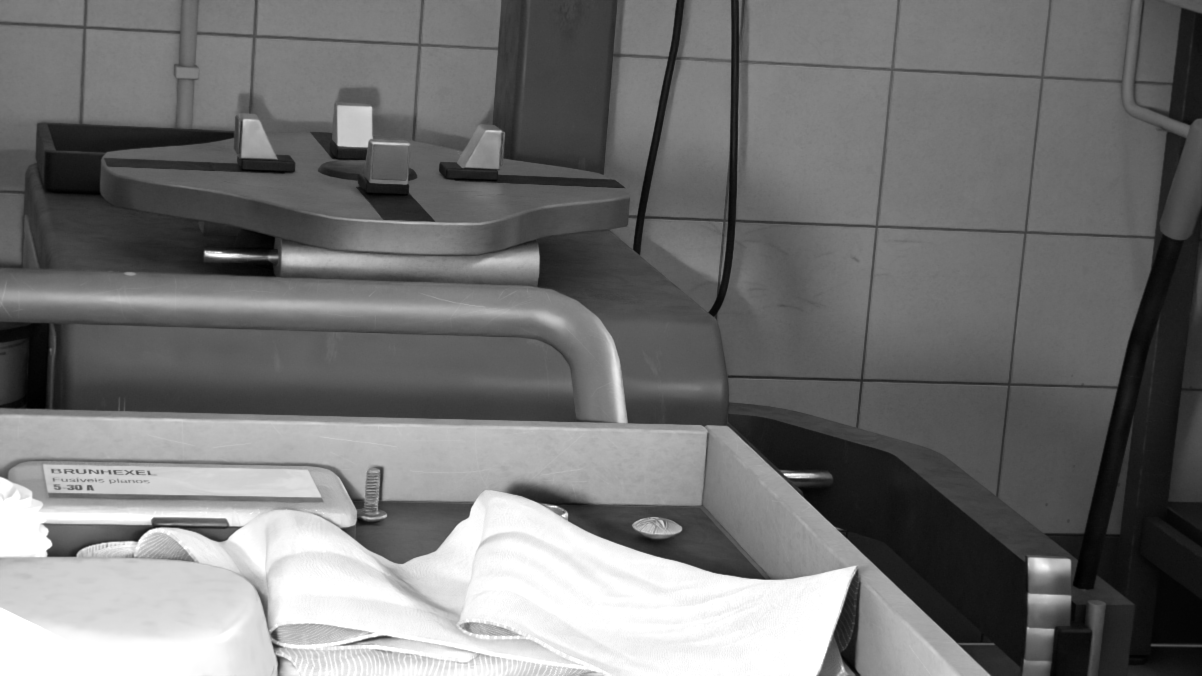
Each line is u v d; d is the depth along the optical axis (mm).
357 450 1339
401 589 1165
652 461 1370
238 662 969
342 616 1103
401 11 3744
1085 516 4088
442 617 1146
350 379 2829
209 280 1392
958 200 3954
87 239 3088
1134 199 4007
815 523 1233
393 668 1086
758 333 3933
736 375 3939
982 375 4013
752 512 1303
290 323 1400
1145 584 4036
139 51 3685
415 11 3748
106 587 993
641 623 1150
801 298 3936
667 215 3873
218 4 3694
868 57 3886
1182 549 3892
